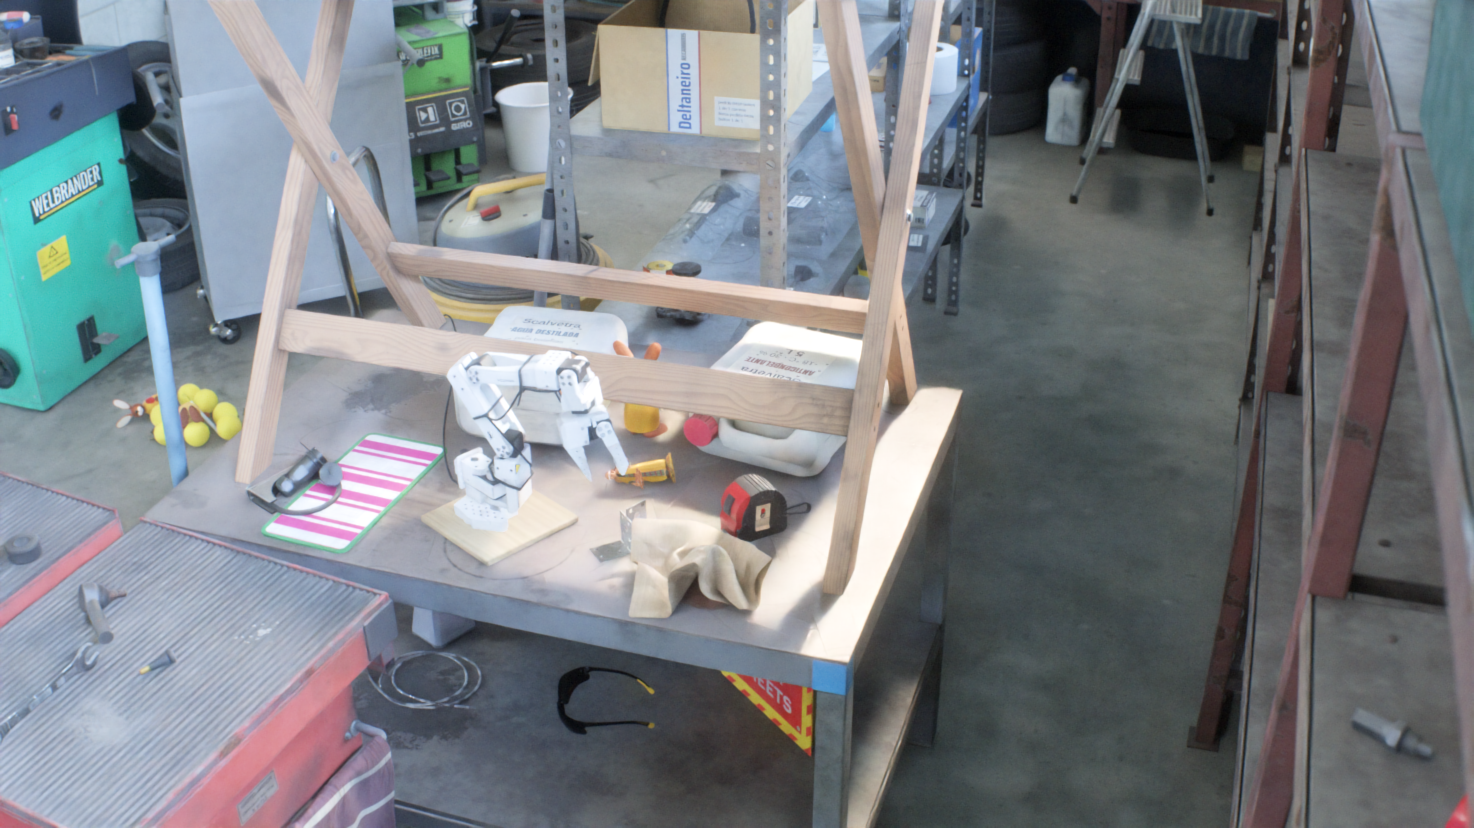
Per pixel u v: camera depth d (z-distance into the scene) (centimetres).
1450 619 63.3
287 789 182.6
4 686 171.4
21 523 201.8
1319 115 221.9
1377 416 117.4
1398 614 123.7
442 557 210.7
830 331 351.6
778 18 233.8
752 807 231.4
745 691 253.8
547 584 205.3
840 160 354.9
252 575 192.1
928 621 271.6
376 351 224.5
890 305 203.9
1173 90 604.9
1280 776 136.8
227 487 226.3
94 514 204.0
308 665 175.5
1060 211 516.6
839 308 229.9
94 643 178.7
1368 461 119.4
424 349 222.4
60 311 396.0
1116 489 363.6
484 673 259.3
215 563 194.3
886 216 204.6
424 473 229.1
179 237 463.5
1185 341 431.8
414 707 250.9
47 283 389.1
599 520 218.8
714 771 238.4
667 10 273.9
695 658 198.1
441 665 261.1
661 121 253.7
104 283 412.2
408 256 249.4
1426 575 128.5
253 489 222.0
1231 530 328.4
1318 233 195.5
